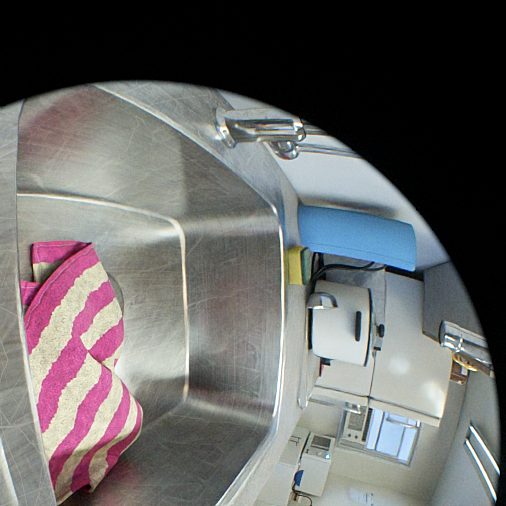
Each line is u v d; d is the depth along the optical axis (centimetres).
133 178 25.3
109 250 35.9
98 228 33.2
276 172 34.3
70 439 35.3
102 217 33.1
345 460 288.3
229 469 43.0
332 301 61.0
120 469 43.0
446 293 62.9
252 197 31.3
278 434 61.2
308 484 266.0
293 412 74.2
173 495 38.4
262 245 41.8
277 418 55.4
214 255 46.8
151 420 53.3
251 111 15.1
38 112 10.2
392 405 130.6
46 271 29.3
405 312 107.1
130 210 36.4
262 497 272.4
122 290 40.0
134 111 11.9
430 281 79.8
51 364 30.5
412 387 119.2
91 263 31.6
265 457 54.6
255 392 53.9
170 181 26.8
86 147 16.8
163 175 24.9
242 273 45.9
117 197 31.4
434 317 80.9
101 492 38.8
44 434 33.4
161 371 52.4
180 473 42.3
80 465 40.2
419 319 103.1
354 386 141.3
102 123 13.2
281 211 38.2
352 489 273.1
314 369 105.9
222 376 56.0
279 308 45.3
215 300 50.5
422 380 113.8
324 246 52.0
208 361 56.2
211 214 40.9
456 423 191.5
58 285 28.1
